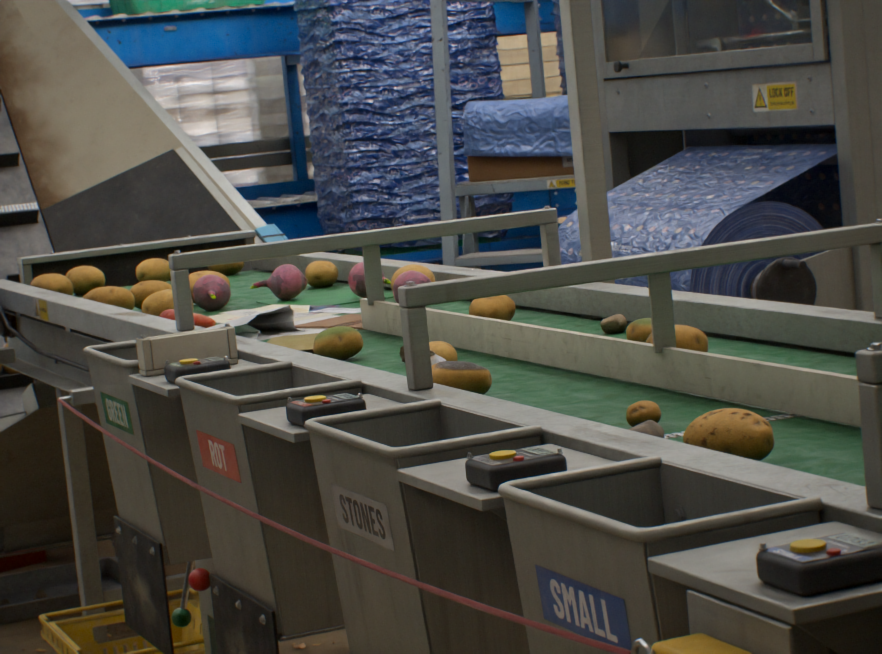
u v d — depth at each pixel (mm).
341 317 3764
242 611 2670
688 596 1522
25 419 4859
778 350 2868
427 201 7412
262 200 8381
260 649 2619
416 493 2073
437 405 2350
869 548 1444
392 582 2150
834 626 1532
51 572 5546
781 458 2111
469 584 2103
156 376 2920
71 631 3910
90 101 6049
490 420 2229
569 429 2108
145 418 2996
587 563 1703
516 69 16005
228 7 7899
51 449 4984
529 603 1832
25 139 6040
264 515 2544
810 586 1422
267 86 15959
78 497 4306
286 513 2555
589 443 2034
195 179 5794
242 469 2565
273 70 15725
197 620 3928
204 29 7858
